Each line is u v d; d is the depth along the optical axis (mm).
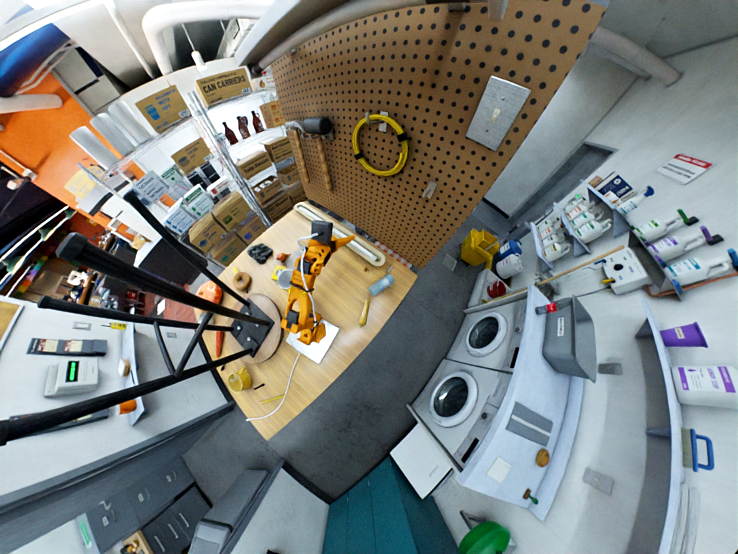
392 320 1369
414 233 489
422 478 351
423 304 1433
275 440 721
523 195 1619
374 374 1119
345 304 580
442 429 489
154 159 770
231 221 1203
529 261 1148
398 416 891
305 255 326
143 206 125
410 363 1151
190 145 492
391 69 137
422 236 470
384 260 640
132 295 1048
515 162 1385
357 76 177
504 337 643
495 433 230
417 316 1375
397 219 499
